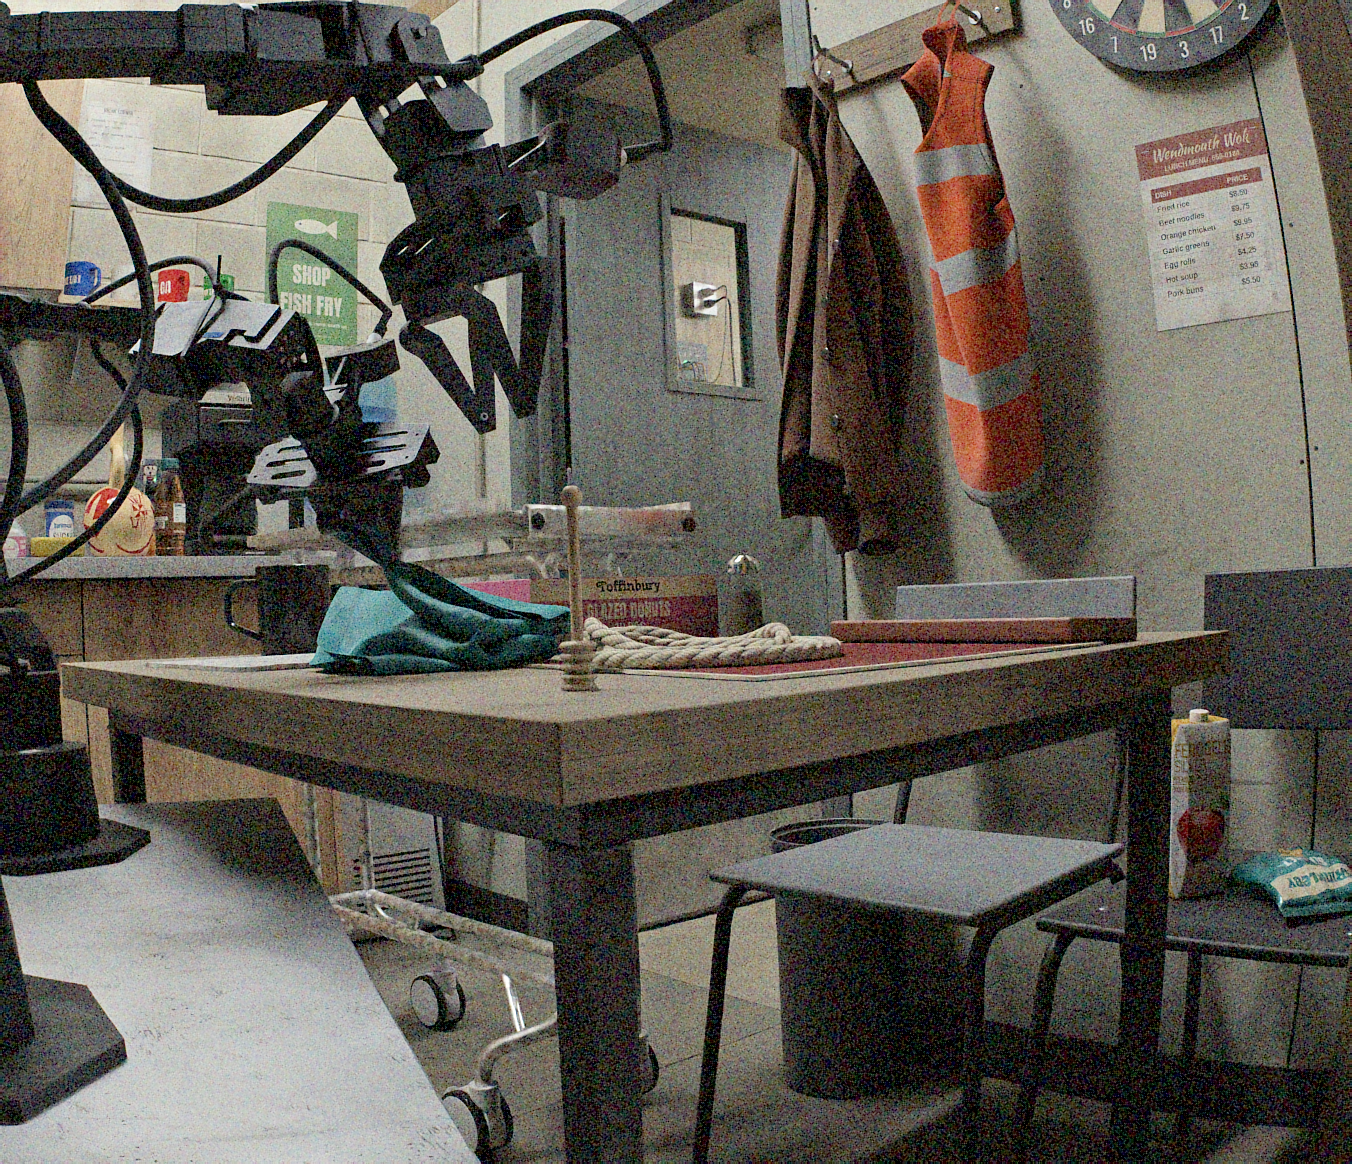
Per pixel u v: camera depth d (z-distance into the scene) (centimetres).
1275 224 145.1
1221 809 118.3
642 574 290.4
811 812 322.9
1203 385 155.4
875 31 195.3
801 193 191.2
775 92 377.1
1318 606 133.1
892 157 196.3
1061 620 85.3
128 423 280.4
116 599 223.6
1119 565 166.4
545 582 112.0
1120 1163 93.1
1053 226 173.2
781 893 142.8
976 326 163.7
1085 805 170.2
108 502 223.4
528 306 61.7
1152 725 93.8
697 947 270.6
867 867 148.6
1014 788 179.9
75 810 84.4
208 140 294.9
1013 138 177.8
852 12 201.5
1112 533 167.2
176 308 82.1
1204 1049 152.0
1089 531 170.2
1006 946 180.1
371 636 93.3
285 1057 45.9
